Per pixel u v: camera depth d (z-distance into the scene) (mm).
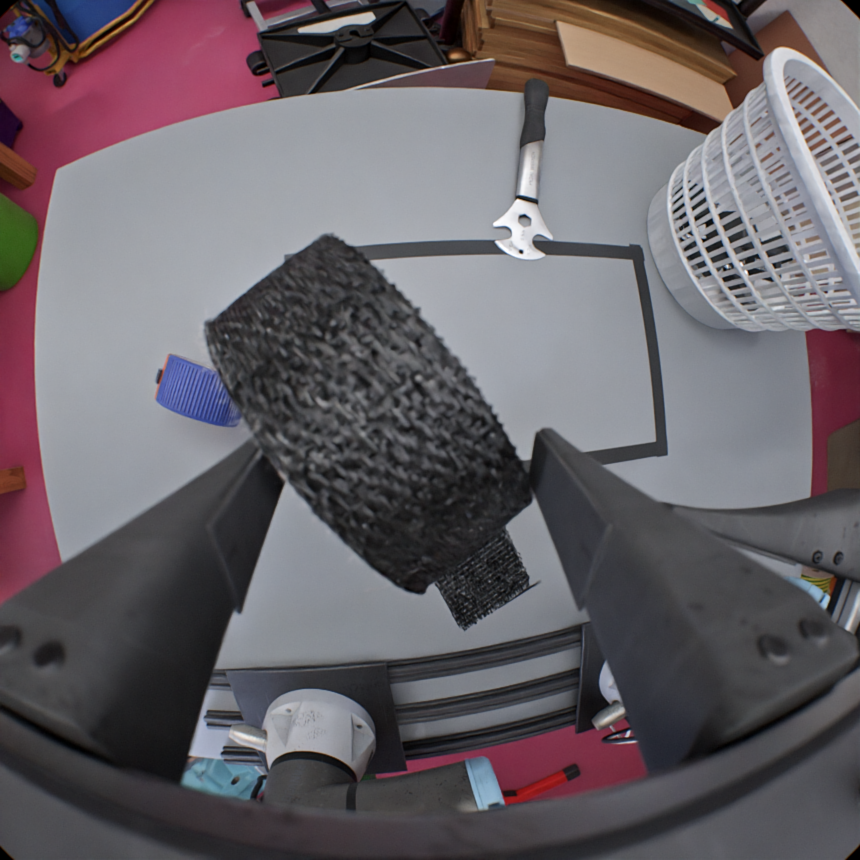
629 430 440
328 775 282
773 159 200
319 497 69
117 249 359
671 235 383
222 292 380
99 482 371
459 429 73
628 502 63
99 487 371
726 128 253
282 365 69
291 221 385
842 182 263
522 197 397
